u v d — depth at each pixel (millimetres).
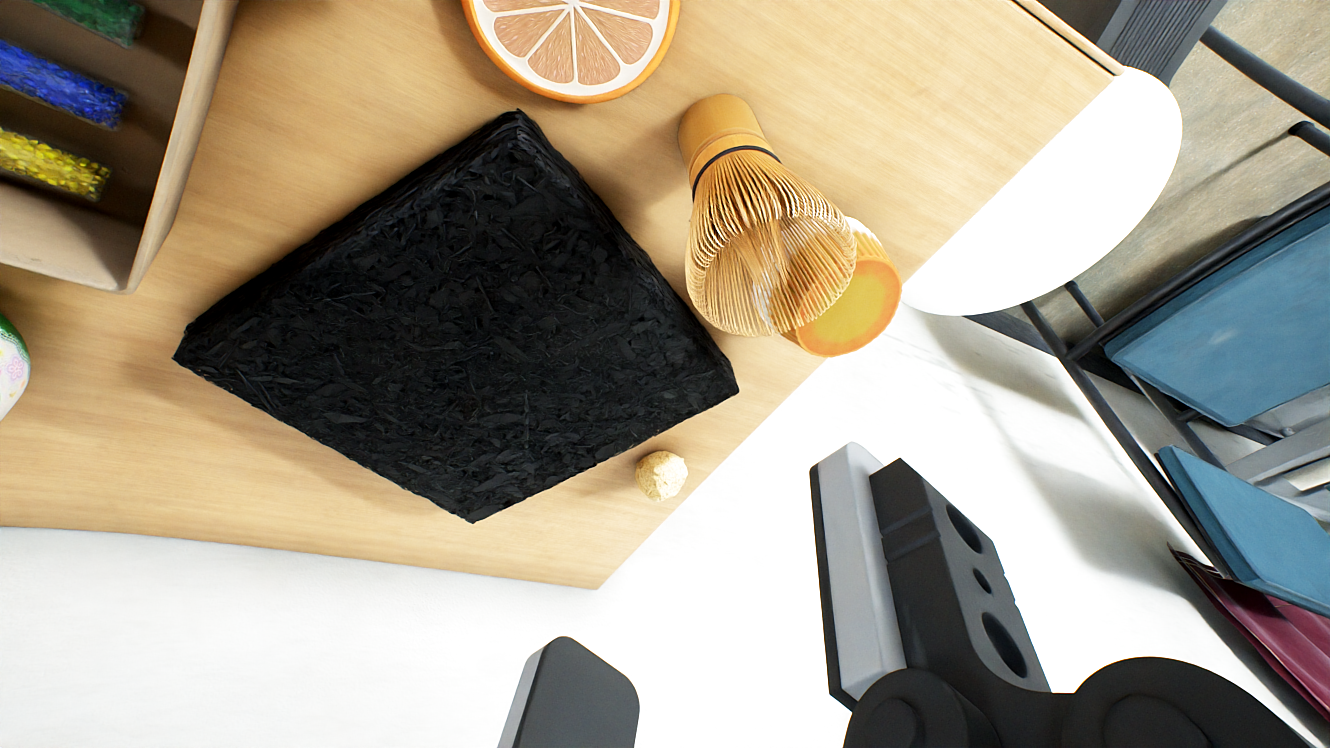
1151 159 747
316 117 291
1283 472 1545
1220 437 2018
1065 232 797
